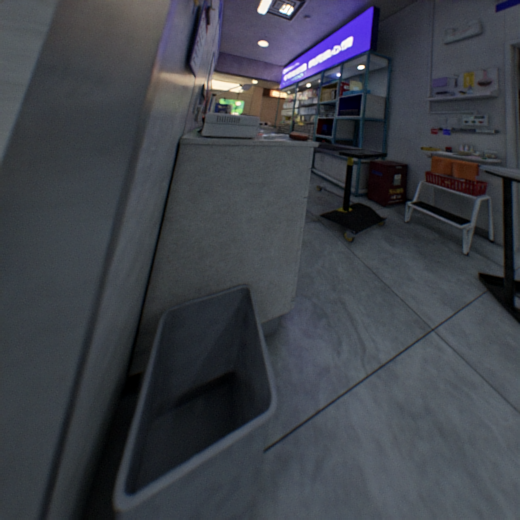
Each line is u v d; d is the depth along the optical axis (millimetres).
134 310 403
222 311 511
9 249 173
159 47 236
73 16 202
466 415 473
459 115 1606
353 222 1231
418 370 556
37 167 184
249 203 614
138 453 331
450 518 344
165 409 436
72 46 200
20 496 167
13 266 173
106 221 203
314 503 348
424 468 393
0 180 173
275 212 651
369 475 381
